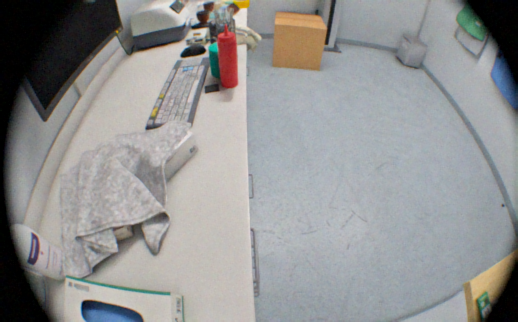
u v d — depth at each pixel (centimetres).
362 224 139.0
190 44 86.8
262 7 241.8
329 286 117.4
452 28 184.2
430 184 157.2
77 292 26.9
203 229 42.8
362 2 230.2
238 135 56.2
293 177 157.5
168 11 76.0
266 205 145.4
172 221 43.3
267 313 108.6
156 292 29.6
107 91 69.0
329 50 265.8
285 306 111.0
